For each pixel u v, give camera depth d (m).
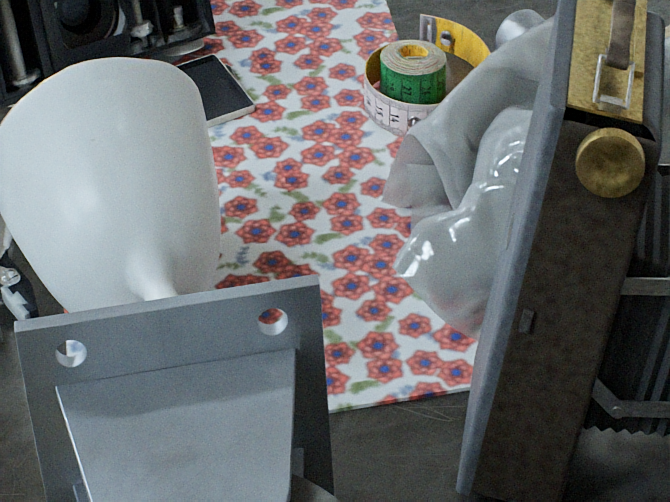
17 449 0.773
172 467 0.646
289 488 0.636
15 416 0.788
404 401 0.781
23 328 0.668
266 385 0.676
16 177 0.791
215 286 0.845
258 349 0.689
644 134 0.661
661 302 0.676
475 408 0.704
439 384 0.785
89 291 0.775
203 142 0.808
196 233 0.781
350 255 0.857
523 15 0.953
